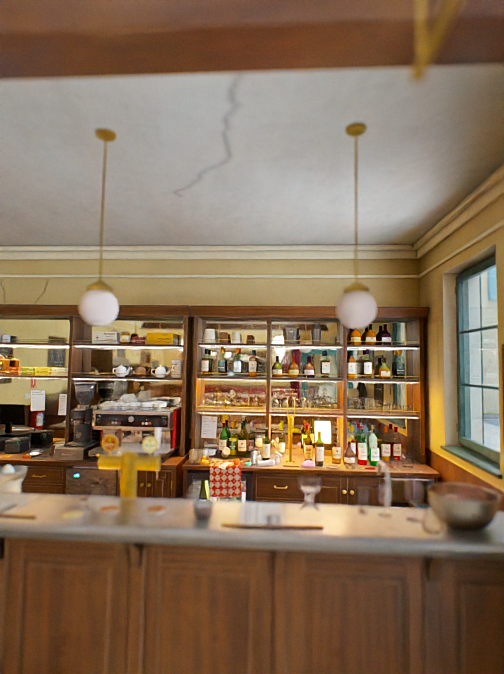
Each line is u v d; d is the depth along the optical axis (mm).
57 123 2160
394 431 4034
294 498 3640
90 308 2098
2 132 2254
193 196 3078
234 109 2018
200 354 4254
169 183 2862
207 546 1894
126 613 1915
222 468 3656
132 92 1903
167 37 1315
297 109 2011
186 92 1897
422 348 3955
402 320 4167
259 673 1859
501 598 1816
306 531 1809
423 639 1823
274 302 4326
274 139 2282
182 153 2450
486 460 3010
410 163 2527
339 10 1240
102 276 4448
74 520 1893
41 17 1303
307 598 1875
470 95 1887
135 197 3114
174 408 4132
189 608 1900
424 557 1830
